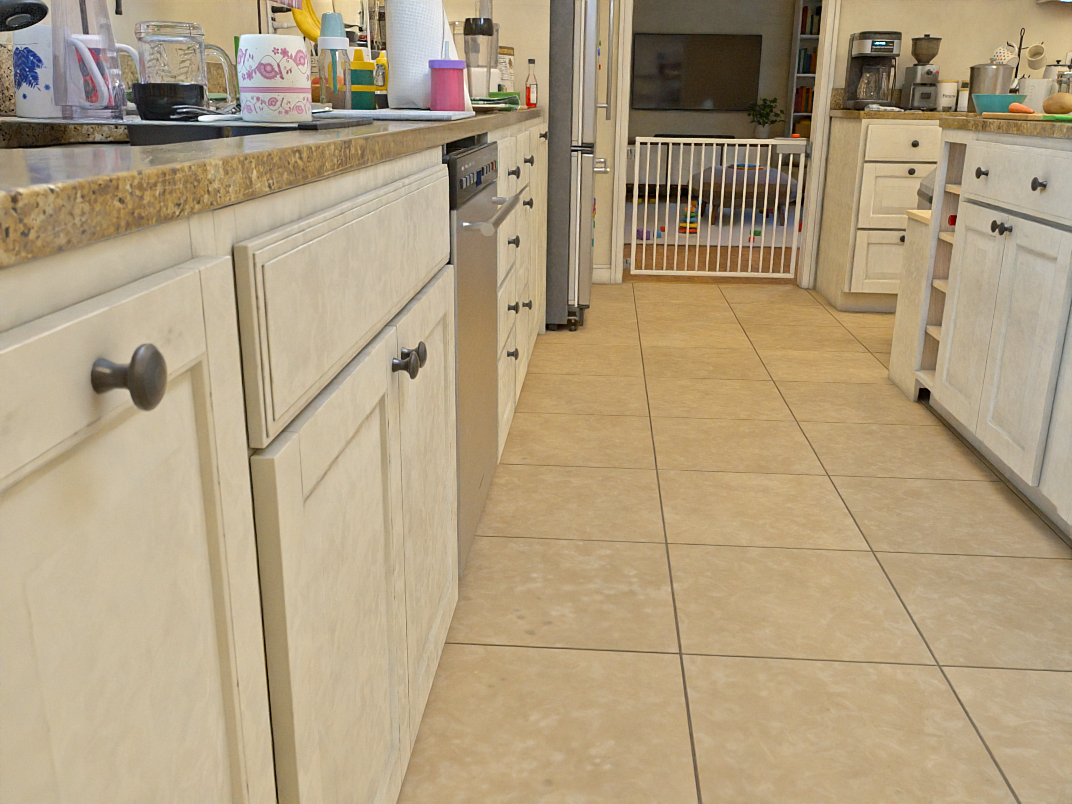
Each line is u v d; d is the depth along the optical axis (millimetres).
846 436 2906
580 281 4072
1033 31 4749
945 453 2778
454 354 1574
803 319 4451
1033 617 1898
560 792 1401
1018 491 2513
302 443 779
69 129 1383
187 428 573
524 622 1852
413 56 2016
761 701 1620
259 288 684
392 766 1186
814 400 3251
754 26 9521
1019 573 2074
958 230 2753
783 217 7639
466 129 1732
